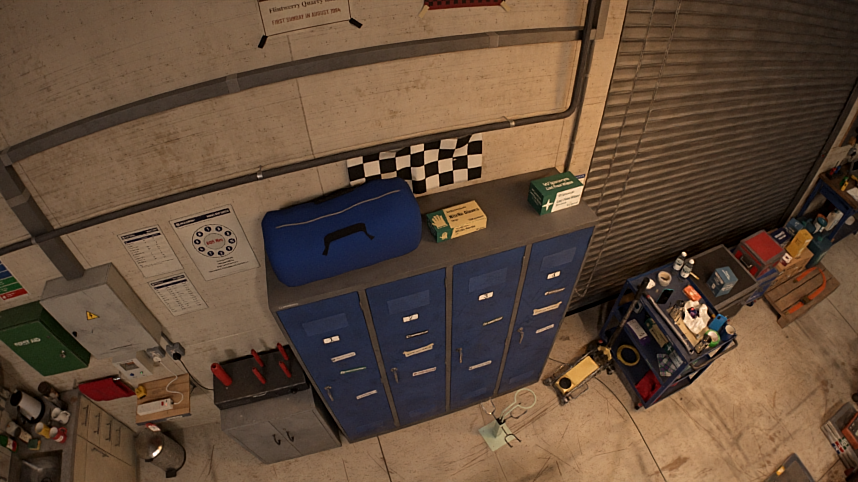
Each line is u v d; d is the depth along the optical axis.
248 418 2.230
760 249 3.254
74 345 1.781
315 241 1.567
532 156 2.163
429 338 2.179
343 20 1.381
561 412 3.067
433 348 2.268
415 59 1.590
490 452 2.861
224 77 1.352
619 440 2.880
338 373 2.128
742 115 2.688
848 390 2.925
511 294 2.154
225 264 1.940
